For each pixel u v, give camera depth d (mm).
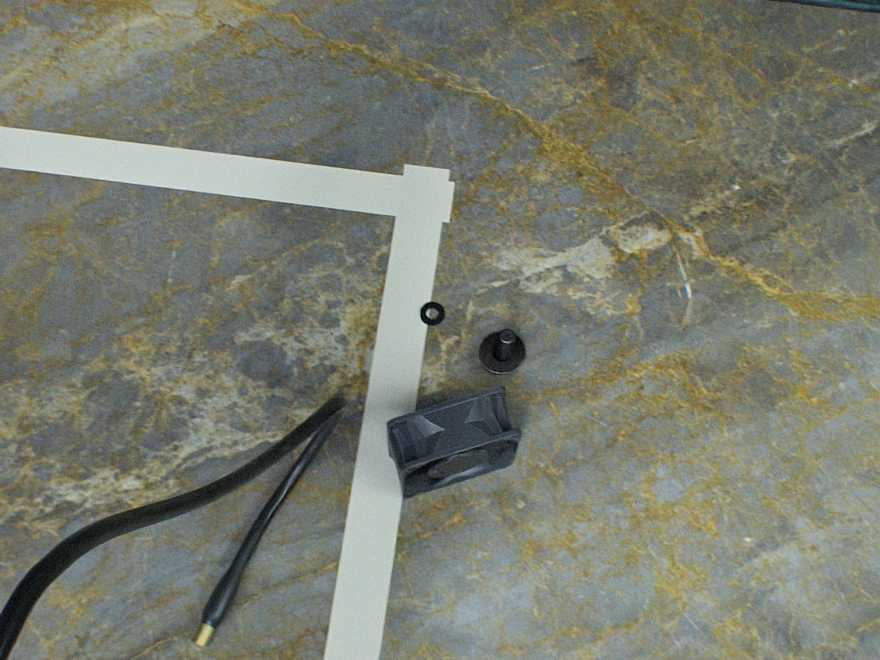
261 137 651
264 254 622
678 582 557
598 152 650
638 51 677
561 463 580
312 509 569
